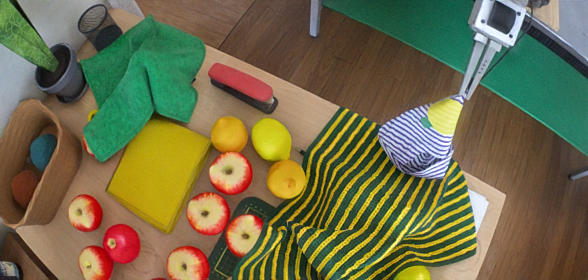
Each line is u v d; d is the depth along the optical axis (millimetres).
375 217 527
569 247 1225
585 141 1162
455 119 478
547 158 1374
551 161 1369
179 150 601
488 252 1247
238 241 513
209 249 572
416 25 1327
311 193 601
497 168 1364
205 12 1626
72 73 592
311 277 531
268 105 647
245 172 555
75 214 524
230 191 551
